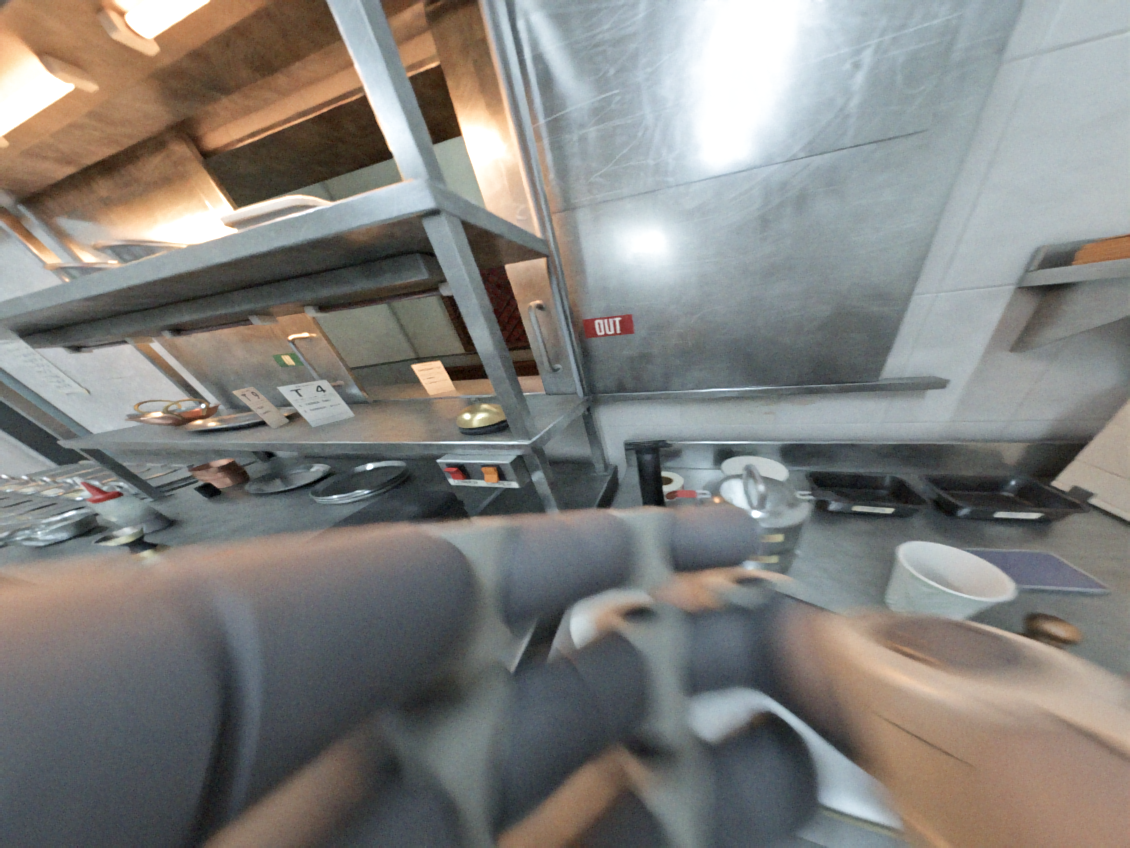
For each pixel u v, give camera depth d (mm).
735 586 76
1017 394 515
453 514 510
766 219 425
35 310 451
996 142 363
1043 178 372
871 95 342
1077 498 485
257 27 372
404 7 367
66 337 615
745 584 76
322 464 964
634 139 405
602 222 469
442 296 1989
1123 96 327
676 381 600
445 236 269
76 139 514
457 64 400
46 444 1760
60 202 662
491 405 458
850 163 377
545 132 420
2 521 833
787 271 455
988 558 390
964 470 579
